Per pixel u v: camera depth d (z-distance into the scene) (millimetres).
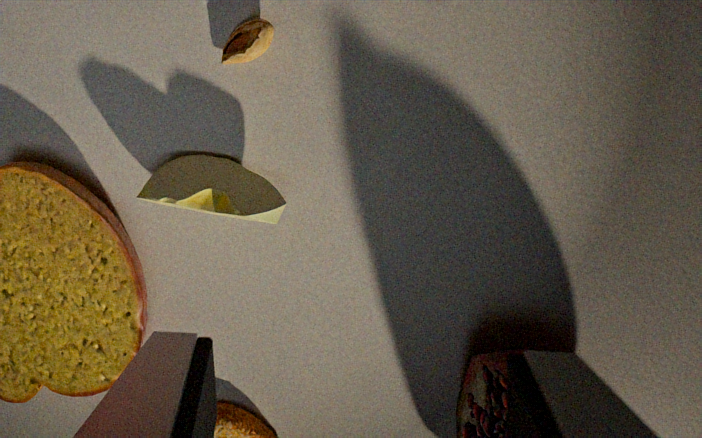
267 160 378
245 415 395
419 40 355
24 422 433
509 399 86
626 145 343
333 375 388
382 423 387
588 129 345
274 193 360
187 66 380
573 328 360
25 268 390
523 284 362
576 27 339
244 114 377
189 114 383
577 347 361
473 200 361
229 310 394
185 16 376
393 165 366
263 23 355
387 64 360
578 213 352
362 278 377
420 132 361
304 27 365
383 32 358
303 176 376
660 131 339
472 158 358
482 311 368
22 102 401
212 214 388
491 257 363
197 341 93
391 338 379
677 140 338
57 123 399
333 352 386
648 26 333
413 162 364
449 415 379
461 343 372
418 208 367
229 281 392
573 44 341
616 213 348
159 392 83
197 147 385
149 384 84
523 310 363
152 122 388
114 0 382
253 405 400
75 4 387
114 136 393
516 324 365
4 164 409
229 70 376
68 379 395
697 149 337
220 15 373
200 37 376
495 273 364
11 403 432
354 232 375
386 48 359
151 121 388
